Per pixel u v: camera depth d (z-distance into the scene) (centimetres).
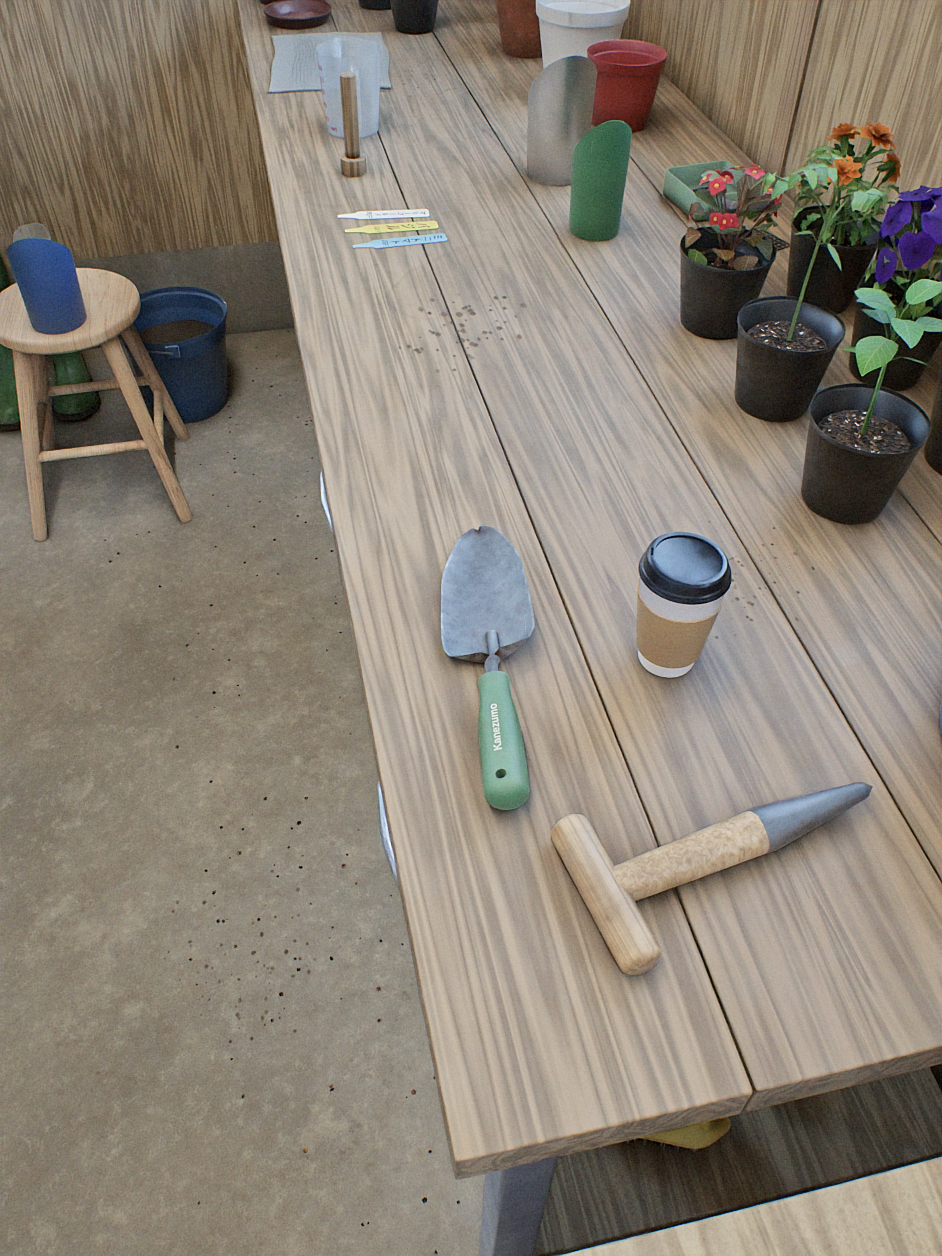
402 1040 143.1
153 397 239.7
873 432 88.6
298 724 181.8
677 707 76.2
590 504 92.5
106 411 247.8
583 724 75.0
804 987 61.2
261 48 180.0
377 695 76.7
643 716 75.6
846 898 65.4
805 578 86.1
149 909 156.5
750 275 105.7
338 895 158.6
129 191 240.5
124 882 159.6
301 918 155.9
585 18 153.4
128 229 246.9
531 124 136.1
